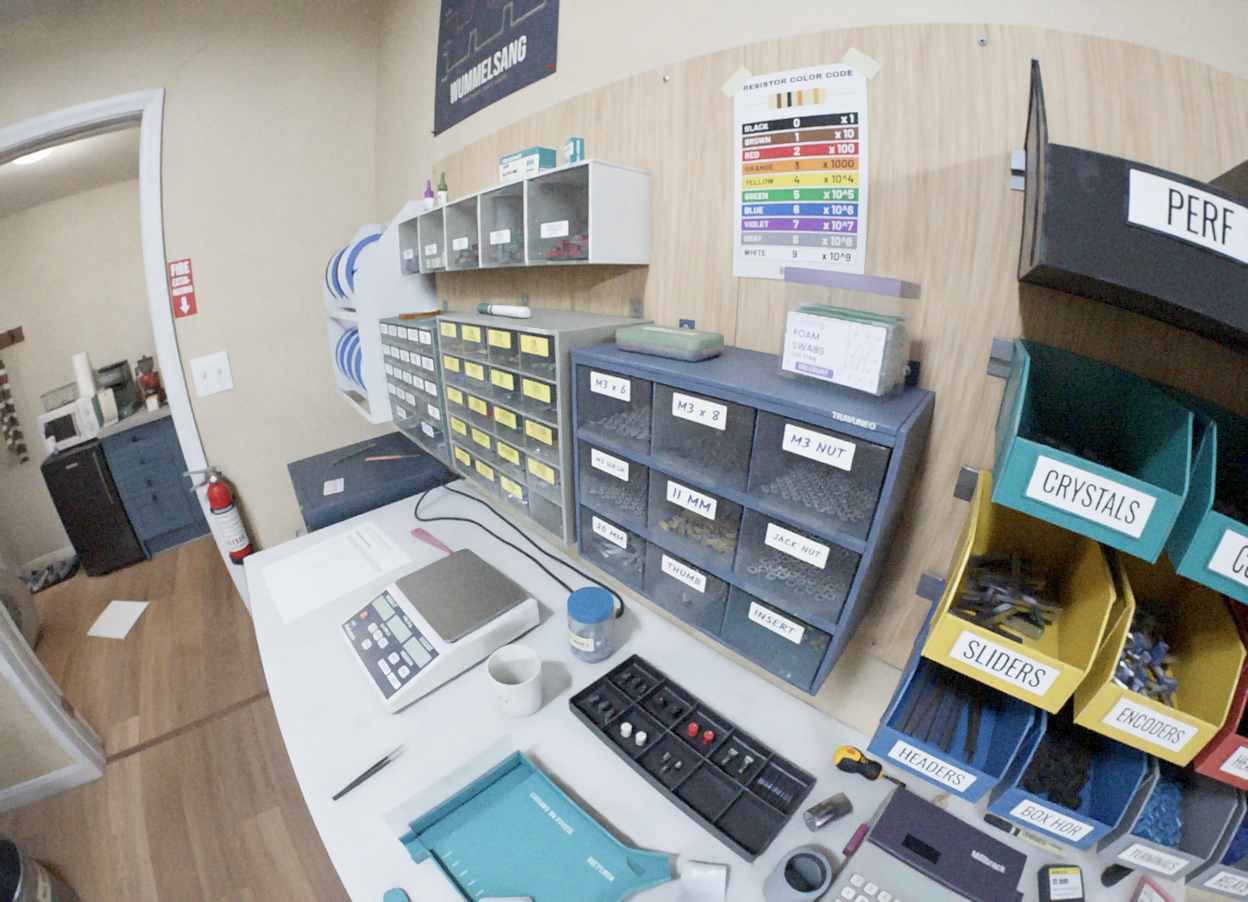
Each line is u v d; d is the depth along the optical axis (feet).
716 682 1.914
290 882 2.387
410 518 3.167
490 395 1.968
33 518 4.787
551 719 1.725
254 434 3.628
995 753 0.763
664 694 1.852
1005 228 0.816
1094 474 0.473
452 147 2.532
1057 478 0.523
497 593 2.150
